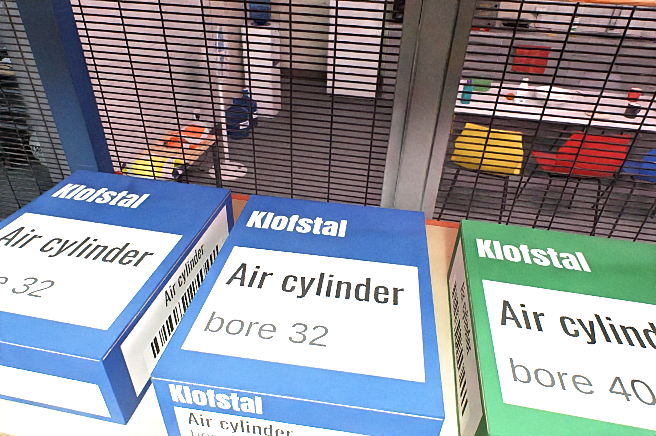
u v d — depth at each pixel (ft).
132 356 1.361
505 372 1.214
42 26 2.142
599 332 1.353
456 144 9.365
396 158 2.598
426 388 1.161
